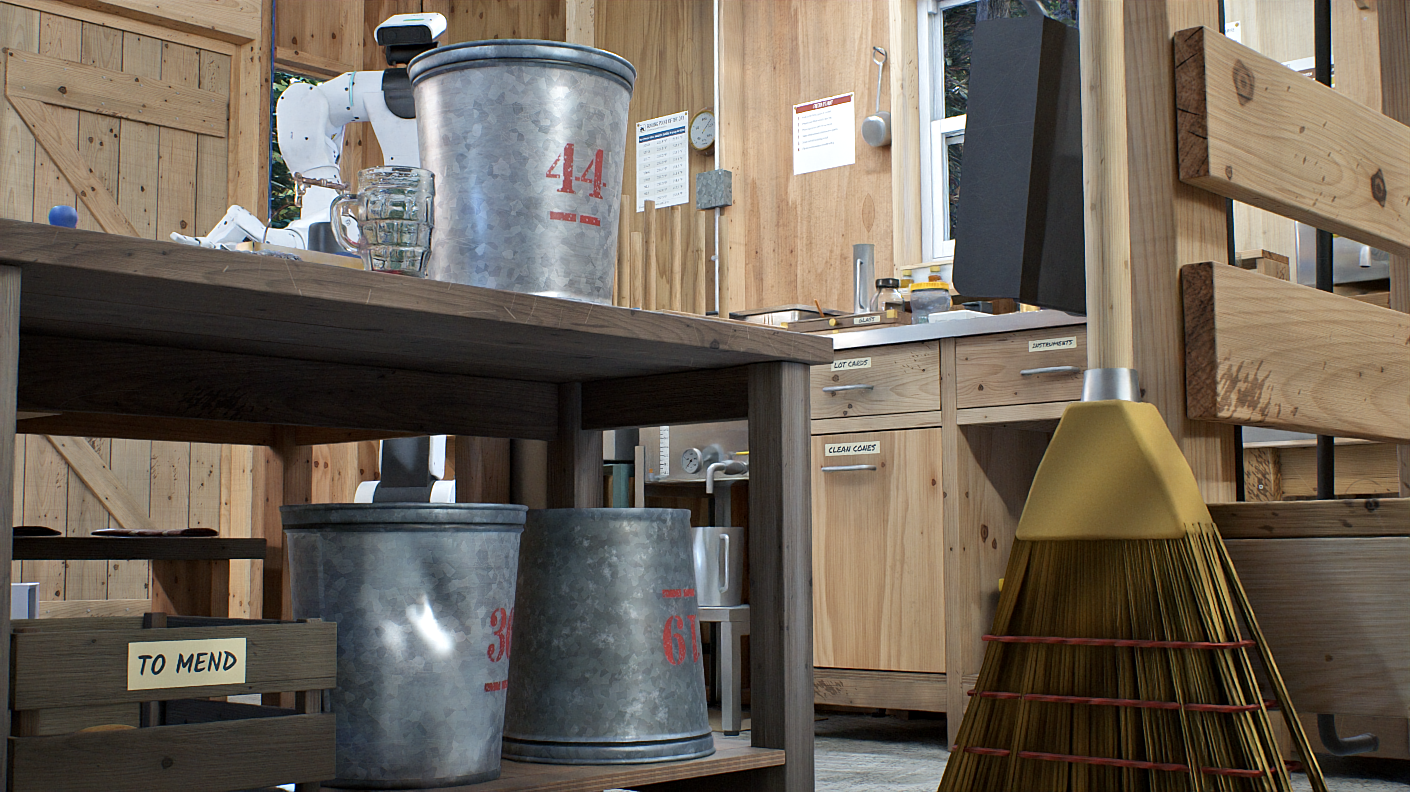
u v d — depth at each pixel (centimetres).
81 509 496.3
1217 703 83.4
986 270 103.5
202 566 304.4
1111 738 87.0
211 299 178.4
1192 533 85.9
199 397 220.2
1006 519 374.9
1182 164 93.1
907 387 369.6
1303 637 87.0
